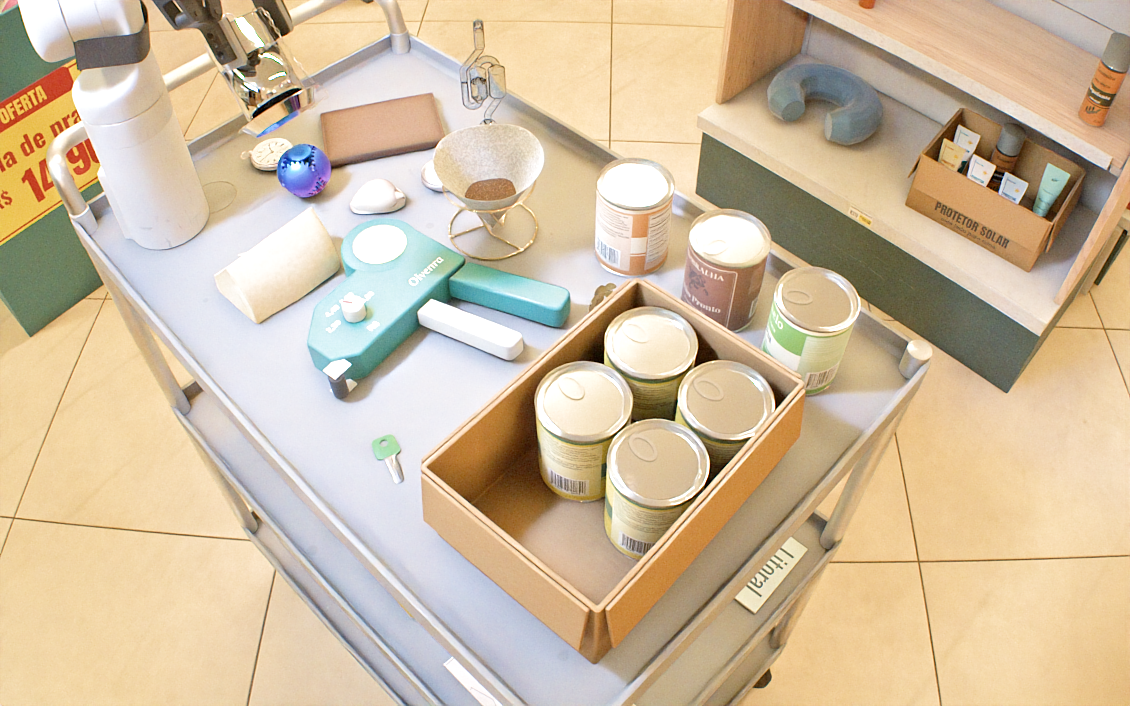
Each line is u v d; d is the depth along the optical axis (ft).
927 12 5.688
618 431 2.262
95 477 5.709
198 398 4.110
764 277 3.025
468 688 3.265
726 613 3.498
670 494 2.149
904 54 5.437
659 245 2.943
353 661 5.001
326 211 3.210
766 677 4.725
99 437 5.910
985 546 5.477
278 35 2.255
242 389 2.713
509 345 2.713
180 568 5.324
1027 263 5.762
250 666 4.954
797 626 5.167
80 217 3.072
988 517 5.608
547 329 2.874
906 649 5.061
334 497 2.487
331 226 3.161
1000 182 6.098
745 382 2.357
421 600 2.302
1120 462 5.859
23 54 5.266
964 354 6.321
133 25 2.461
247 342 2.829
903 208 6.169
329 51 8.821
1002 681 4.914
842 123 6.389
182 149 2.928
